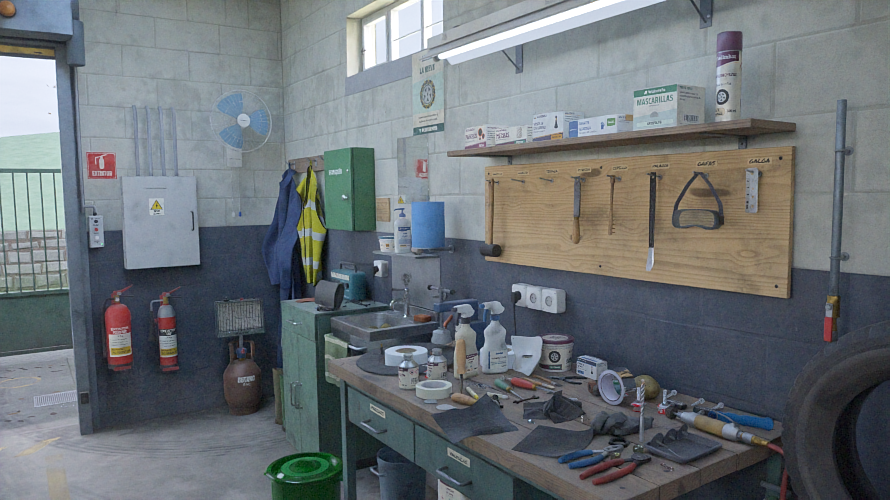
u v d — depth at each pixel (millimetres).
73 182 3985
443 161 3062
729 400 1890
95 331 4189
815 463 1318
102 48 4092
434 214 2892
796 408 1341
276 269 4647
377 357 2446
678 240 1973
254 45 4626
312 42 4263
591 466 1481
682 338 2014
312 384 3436
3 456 3771
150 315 4284
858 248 1570
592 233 2266
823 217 1636
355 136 3819
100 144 4128
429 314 3223
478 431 1695
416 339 3119
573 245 2347
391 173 3486
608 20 2178
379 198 3590
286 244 4433
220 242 4595
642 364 2152
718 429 1633
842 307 1610
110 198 4184
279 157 4788
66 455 3787
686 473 1435
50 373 5590
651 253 2011
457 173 2972
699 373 1970
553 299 2420
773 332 1765
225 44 4514
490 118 2745
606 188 2200
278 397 4270
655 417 1799
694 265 1931
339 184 3686
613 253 2192
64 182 3958
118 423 4305
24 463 3671
